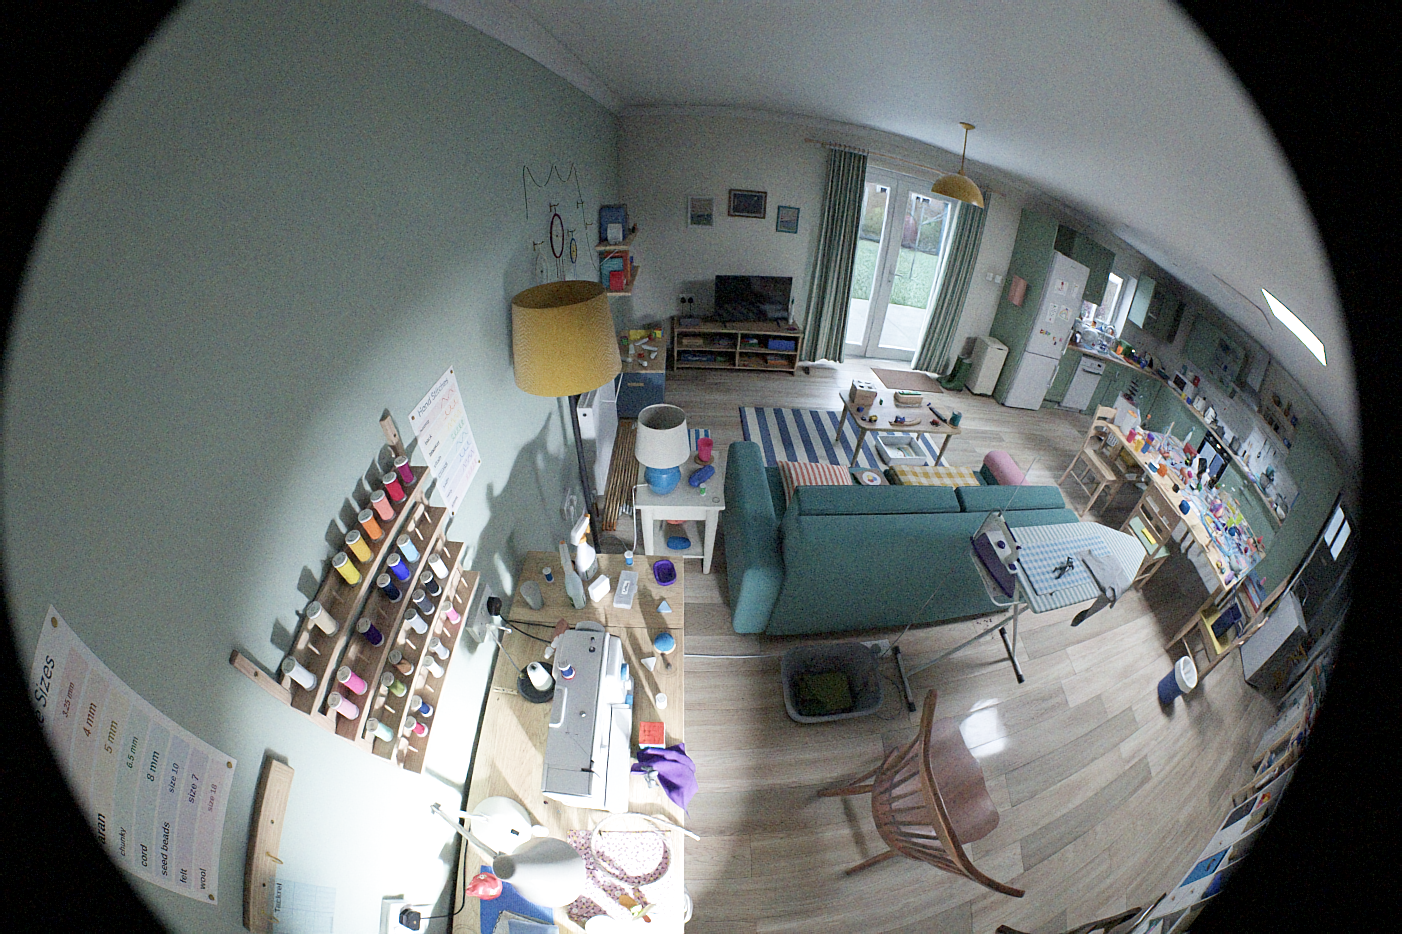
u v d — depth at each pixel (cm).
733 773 145.6
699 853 119.3
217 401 28.5
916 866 102.8
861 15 61.2
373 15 27.6
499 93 83.8
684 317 367.2
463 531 99.0
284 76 19.9
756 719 164.1
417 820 57.5
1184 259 134.2
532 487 154.5
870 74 115.8
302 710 35.1
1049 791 109.7
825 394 373.8
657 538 224.6
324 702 43.4
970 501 150.9
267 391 37.2
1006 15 31.0
